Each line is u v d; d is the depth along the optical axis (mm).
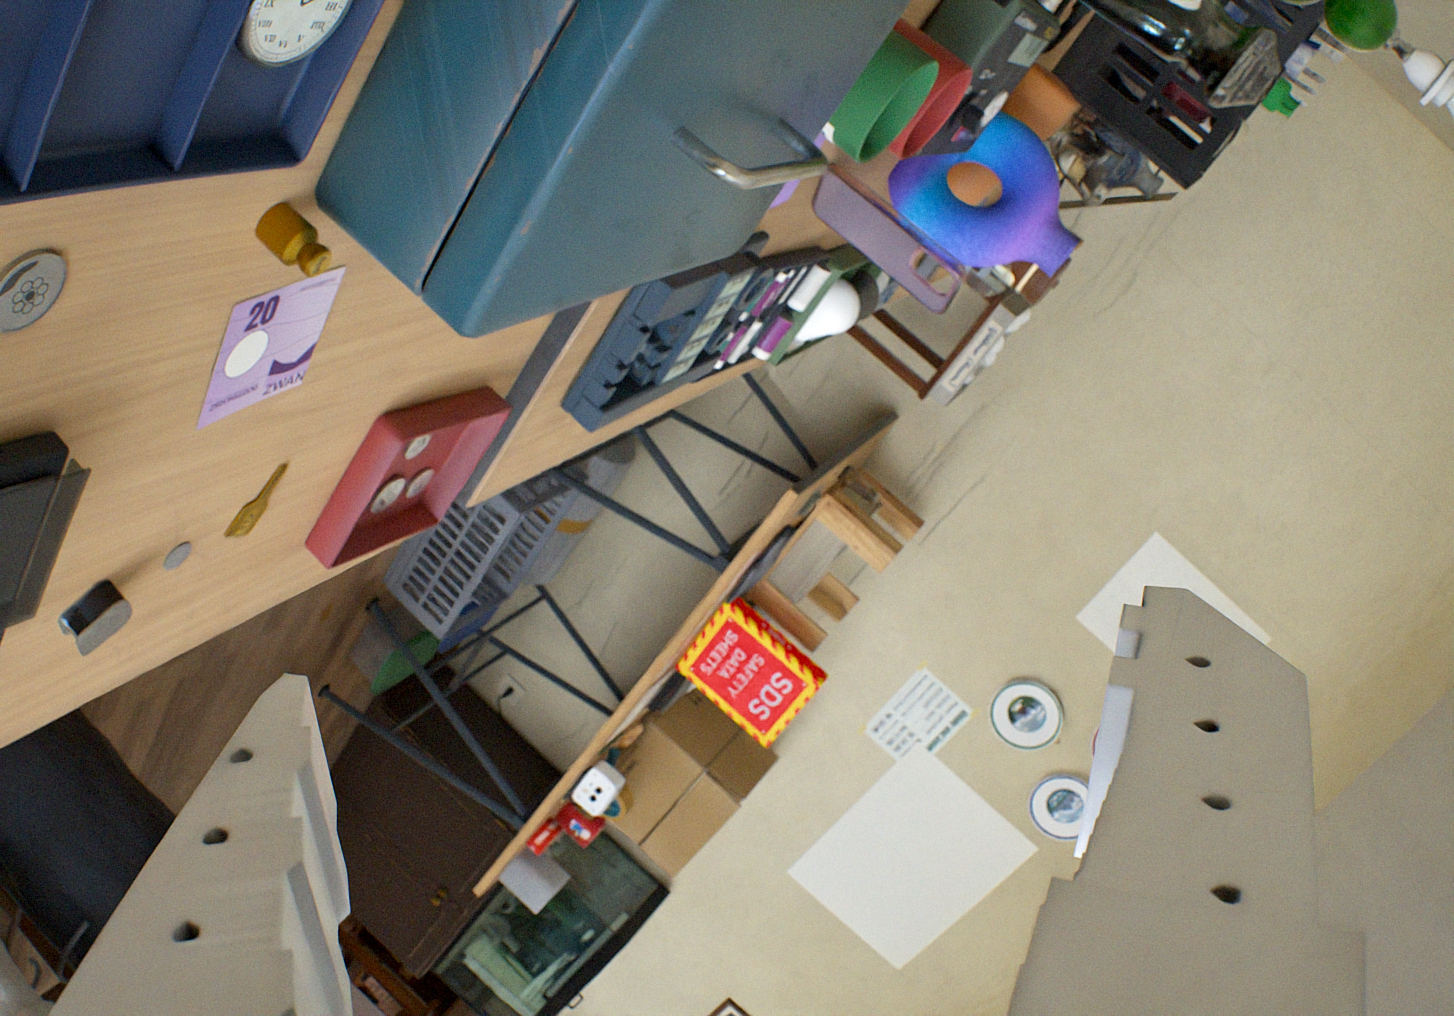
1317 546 3113
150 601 594
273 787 89
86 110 331
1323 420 3022
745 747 3700
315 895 84
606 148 434
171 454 517
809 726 3896
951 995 3963
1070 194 3138
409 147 440
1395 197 2790
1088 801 102
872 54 599
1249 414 3101
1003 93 1091
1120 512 3317
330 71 399
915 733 3752
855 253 1309
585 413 907
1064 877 3680
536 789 4203
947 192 1232
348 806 4283
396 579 3363
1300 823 79
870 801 3879
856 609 3720
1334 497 3061
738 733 3738
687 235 575
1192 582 3281
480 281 445
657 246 553
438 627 3348
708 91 469
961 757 3712
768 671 3115
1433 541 2973
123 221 386
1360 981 54
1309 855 76
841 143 780
